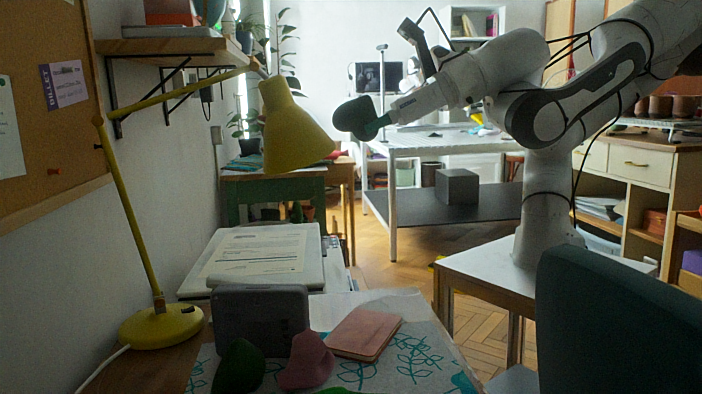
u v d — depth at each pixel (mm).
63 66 599
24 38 519
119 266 785
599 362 368
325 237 1265
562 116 750
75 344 618
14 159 485
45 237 561
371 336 654
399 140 3227
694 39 856
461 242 3359
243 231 1220
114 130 801
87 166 658
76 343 620
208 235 1584
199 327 712
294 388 554
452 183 3455
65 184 591
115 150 800
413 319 734
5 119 474
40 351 535
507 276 1113
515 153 4770
